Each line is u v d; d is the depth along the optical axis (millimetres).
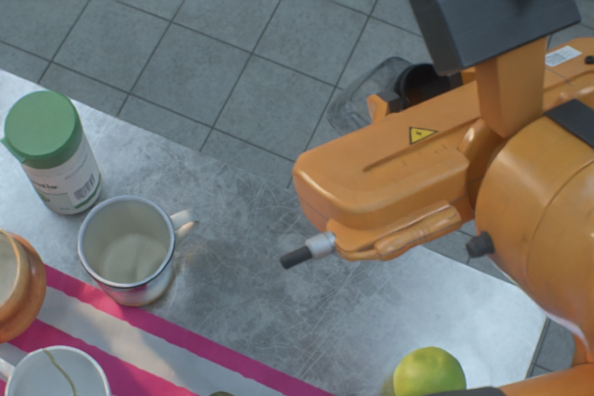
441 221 442
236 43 2053
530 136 413
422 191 450
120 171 959
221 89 2010
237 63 2034
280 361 893
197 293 914
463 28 402
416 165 462
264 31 2069
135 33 2055
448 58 412
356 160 480
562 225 377
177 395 877
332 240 452
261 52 2046
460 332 908
